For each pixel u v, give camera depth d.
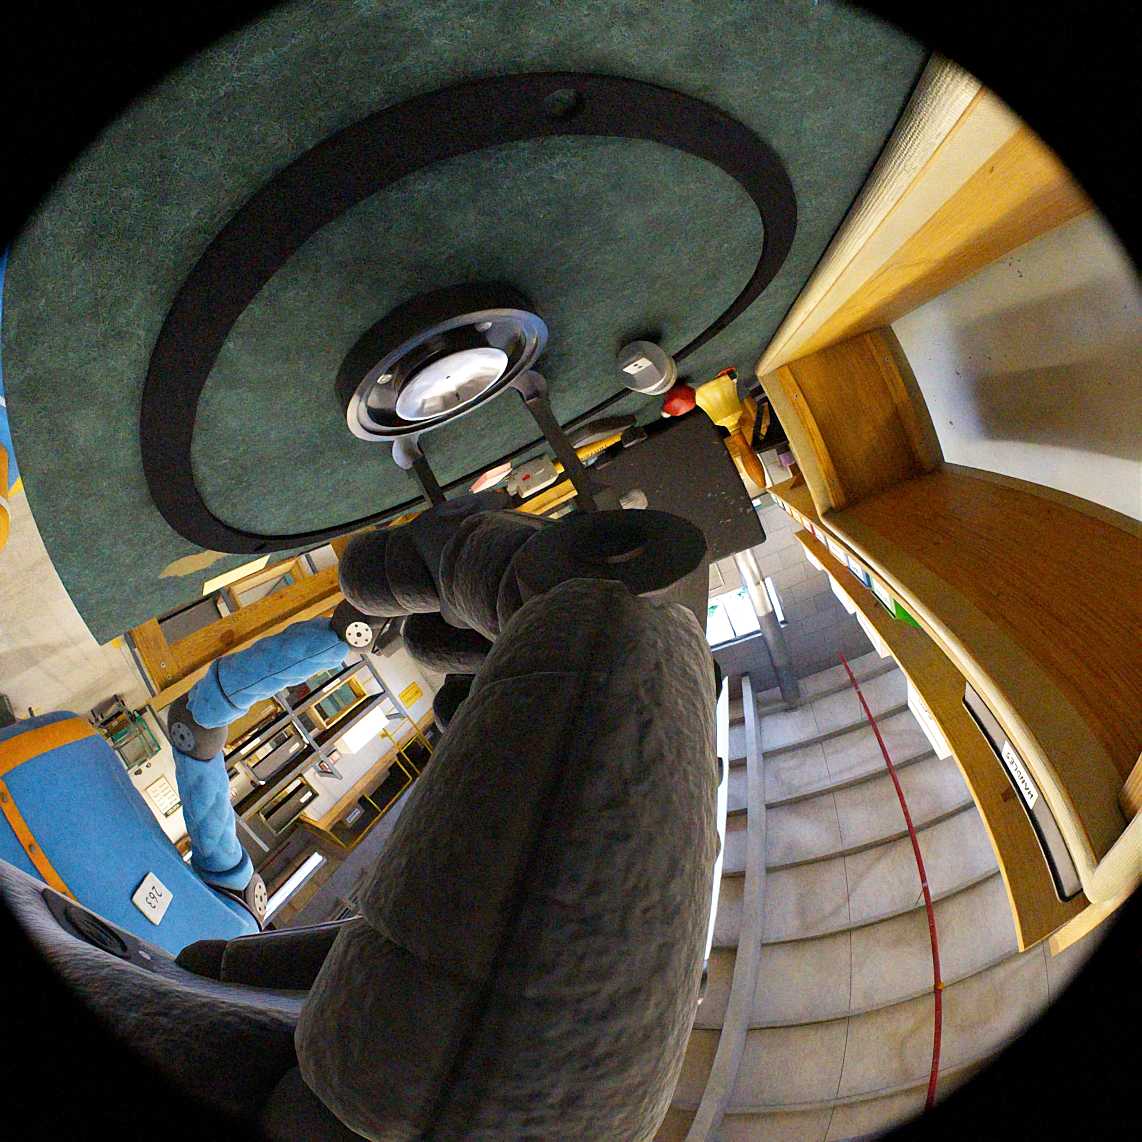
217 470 0.078
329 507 0.177
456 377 0.108
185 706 0.282
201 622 2.002
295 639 0.347
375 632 0.387
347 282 0.052
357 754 4.165
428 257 0.058
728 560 3.468
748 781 2.444
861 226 0.066
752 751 2.716
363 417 0.097
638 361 0.159
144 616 0.106
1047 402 0.122
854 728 2.506
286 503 0.136
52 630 0.615
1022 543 0.138
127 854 0.118
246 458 0.085
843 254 0.091
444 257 0.060
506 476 0.416
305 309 0.051
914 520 0.280
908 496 0.331
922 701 0.489
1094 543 0.069
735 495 0.561
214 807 0.281
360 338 0.072
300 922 2.396
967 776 0.290
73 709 1.199
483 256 0.066
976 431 0.278
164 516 0.068
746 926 1.337
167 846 0.201
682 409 0.329
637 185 0.054
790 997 0.859
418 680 5.566
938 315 0.233
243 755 1.877
